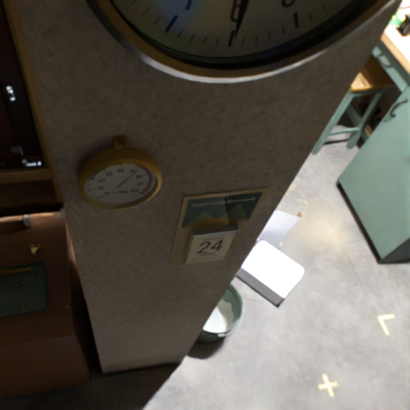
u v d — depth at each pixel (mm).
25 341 1025
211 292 1047
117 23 300
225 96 455
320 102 493
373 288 2152
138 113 452
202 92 443
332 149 2719
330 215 2404
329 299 2095
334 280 2160
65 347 1145
